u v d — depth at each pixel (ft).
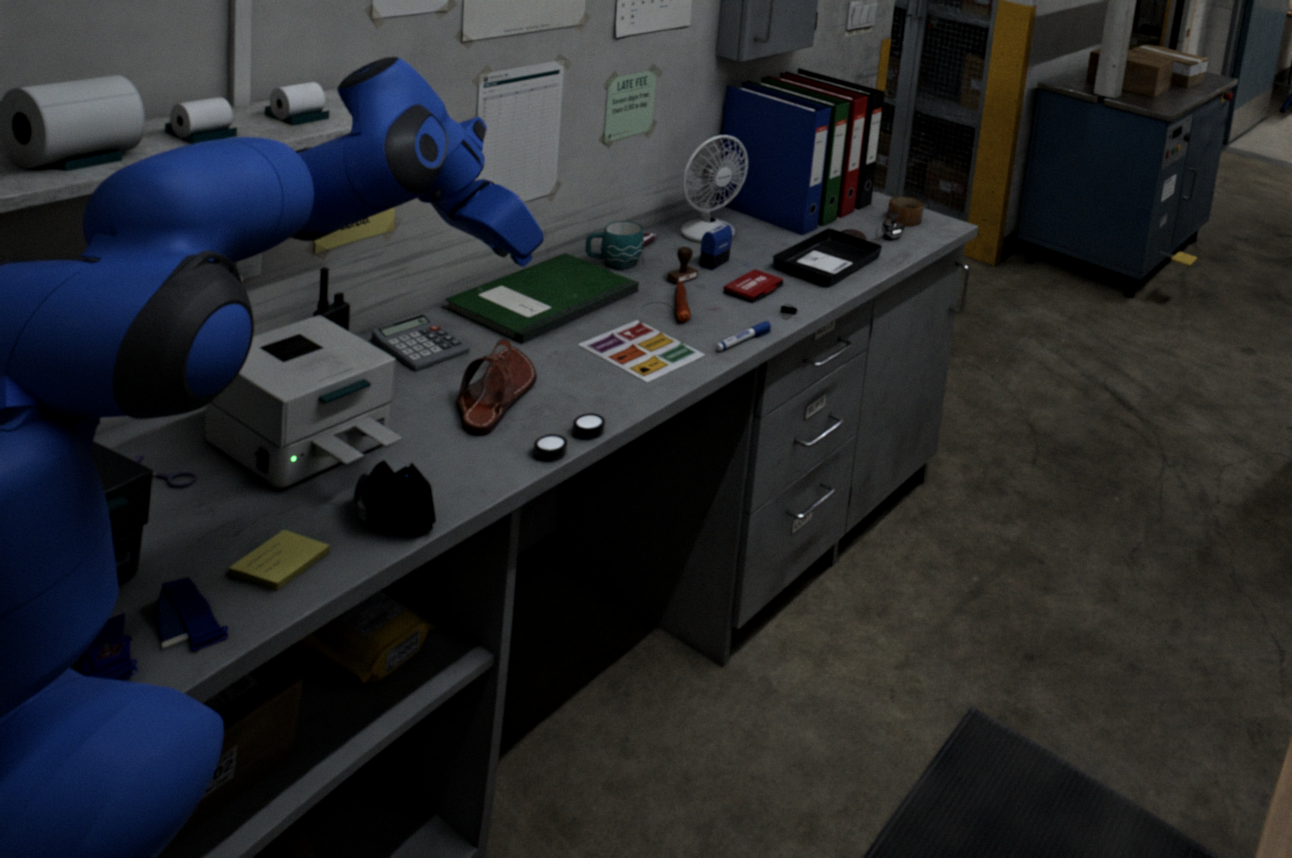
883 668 8.228
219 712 5.290
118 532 4.829
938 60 17.748
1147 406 12.295
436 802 6.459
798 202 9.219
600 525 8.550
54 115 4.918
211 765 3.104
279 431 5.439
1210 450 11.610
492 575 6.072
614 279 7.932
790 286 8.296
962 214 16.406
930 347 9.807
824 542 8.847
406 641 5.923
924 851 6.904
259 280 6.376
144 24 5.604
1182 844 7.199
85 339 2.805
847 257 8.894
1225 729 8.116
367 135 4.125
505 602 6.045
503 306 7.380
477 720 6.239
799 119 9.129
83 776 2.958
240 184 3.227
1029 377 12.565
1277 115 25.834
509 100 7.598
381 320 7.112
